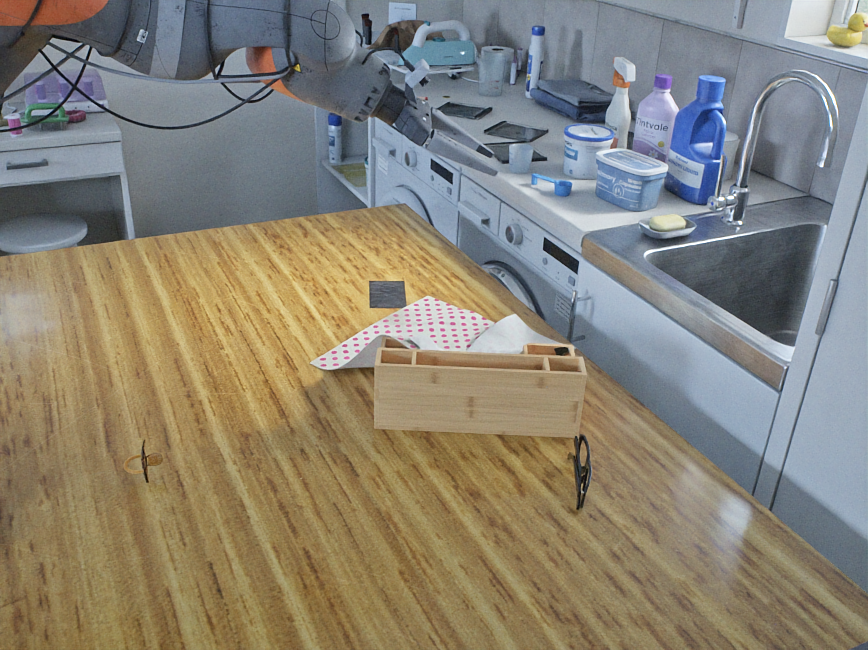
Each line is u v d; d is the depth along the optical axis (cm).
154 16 111.8
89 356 155.5
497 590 109.8
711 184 191.2
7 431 135.1
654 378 164.5
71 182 302.4
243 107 316.9
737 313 189.6
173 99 304.8
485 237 224.0
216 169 322.9
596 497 126.5
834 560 132.3
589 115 248.9
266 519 119.7
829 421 128.4
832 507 130.8
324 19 117.7
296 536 117.0
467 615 106.0
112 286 180.0
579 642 103.1
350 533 117.9
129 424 137.9
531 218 201.1
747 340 140.3
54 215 290.7
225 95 312.1
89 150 259.0
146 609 105.0
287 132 328.5
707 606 108.8
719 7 218.8
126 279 183.1
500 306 178.8
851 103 188.1
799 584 112.8
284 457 132.0
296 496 124.2
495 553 115.6
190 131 312.4
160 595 107.0
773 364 136.0
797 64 199.1
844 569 130.8
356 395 147.7
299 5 116.8
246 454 132.3
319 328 167.7
